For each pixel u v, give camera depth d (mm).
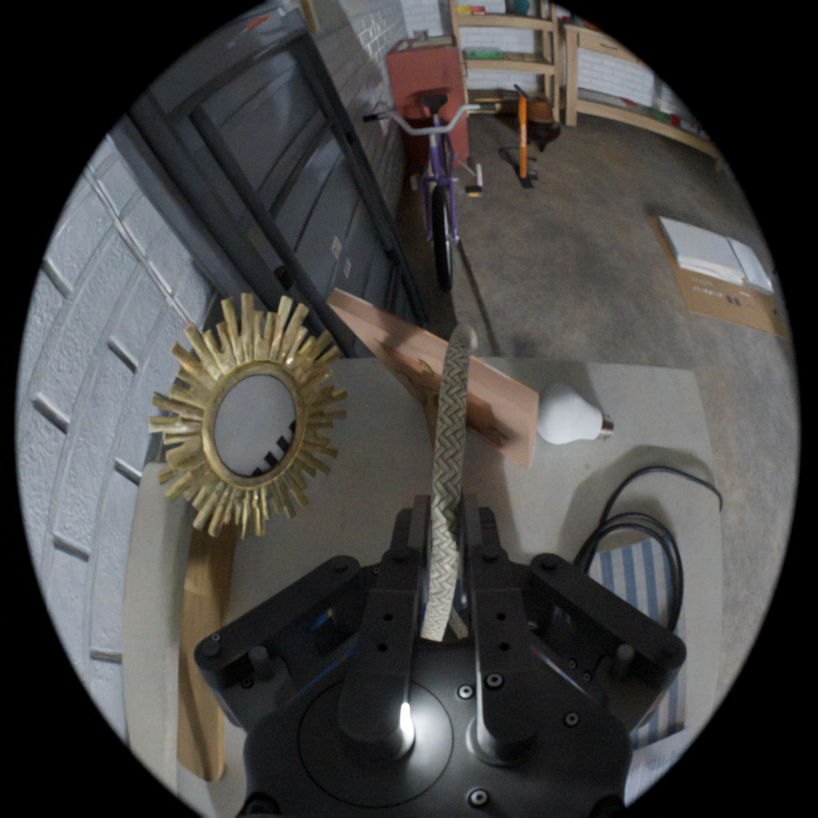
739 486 920
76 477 270
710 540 309
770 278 1234
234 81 386
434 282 1535
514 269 1495
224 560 402
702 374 1132
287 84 530
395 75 1430
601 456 385
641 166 1778
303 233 630
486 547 109
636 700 56
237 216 463
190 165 310
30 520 189
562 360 444
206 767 285
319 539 409
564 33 1460
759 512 848
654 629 66
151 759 213
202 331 511
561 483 384
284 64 504
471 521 128
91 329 286
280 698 72
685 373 399
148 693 250
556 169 1806
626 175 1733
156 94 248
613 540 345
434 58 1317
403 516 142
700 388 1112
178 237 378
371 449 442
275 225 495
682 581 295
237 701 65
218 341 554
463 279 1515
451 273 1490
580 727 51
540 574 96
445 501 138
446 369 155
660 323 1262
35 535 194
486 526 132
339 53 855
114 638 290
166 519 332
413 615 81
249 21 362
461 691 65
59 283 223
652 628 67
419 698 64
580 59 1807
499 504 389
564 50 1783
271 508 435
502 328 1379
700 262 1306
